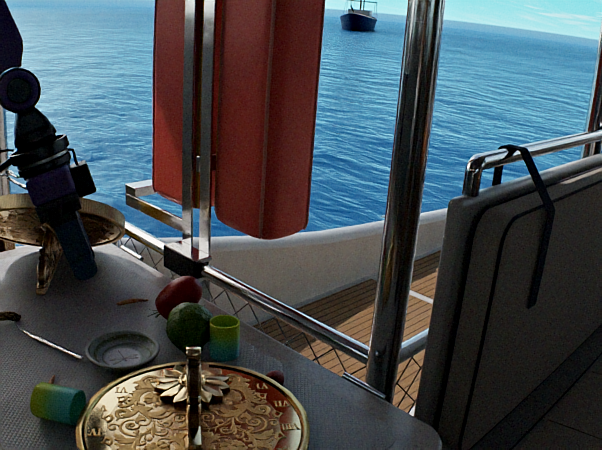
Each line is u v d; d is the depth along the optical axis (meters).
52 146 0.647
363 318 3.935
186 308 0.803
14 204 0.881
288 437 0.633
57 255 1.015
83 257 0.690
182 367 0.728
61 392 0.636
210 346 0.806
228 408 0.672
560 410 1.004
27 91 0.626
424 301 4.236
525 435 0.941
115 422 0.628
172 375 0.706
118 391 0.682
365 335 3.724
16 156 0.639
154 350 0.779
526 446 0.909
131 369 0.735
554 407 1.017
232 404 0.680
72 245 0.679
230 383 0.720
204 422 0.644
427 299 4.290
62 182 0.644
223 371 0.743
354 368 3.360
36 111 0.640
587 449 0.891
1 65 0.614
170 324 0.800
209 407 0.671
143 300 0.941
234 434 0.629
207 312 0.817
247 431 0.635
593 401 1.025
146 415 0.644
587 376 1.114
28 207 0.880
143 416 0.642
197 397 0.580
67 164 0.673
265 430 0.641
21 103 0.627
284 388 0.716
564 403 1.025
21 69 0.624
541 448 0.901
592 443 0.905
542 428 0.954
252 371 0.746
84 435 0.602
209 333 0.806
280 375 0.749
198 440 0.602
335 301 4.142
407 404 3.063
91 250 0.741
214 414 0.659
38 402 0.629
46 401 0.629
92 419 0.628
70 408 0.627
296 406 0.685
